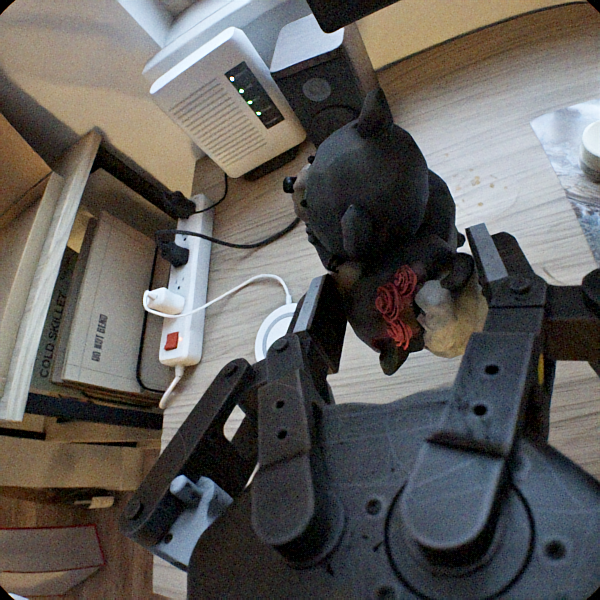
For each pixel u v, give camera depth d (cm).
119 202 79.7
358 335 14.3
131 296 67.7
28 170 53.7
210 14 45.0
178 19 51.3
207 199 57.2
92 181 73.0
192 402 46.0
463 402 6.0
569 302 7.7
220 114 46.6
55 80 51.3
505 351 6.4
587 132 30.1
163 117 60.1
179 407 46.7
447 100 44.0
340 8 26.7
